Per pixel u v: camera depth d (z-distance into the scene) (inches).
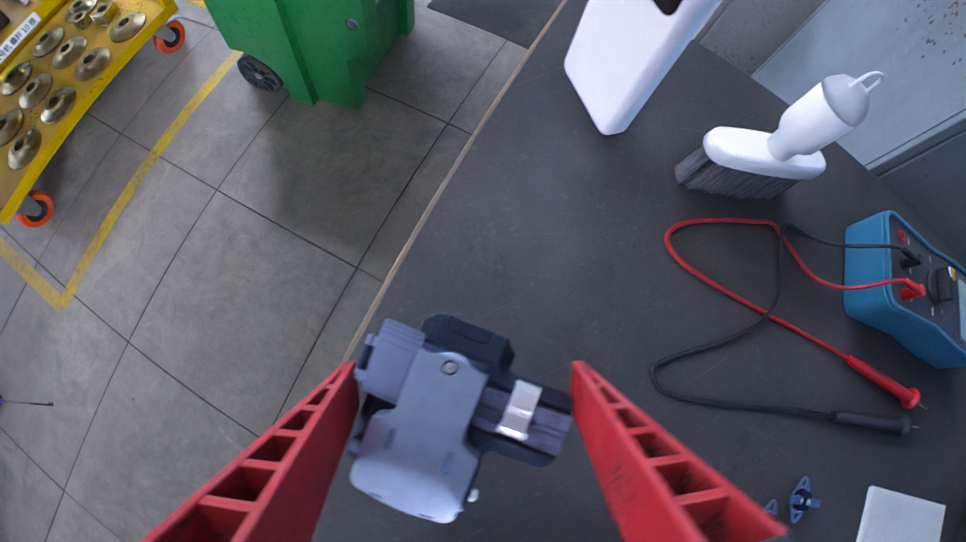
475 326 5.38
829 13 23.21
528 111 10.10
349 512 7.21
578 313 8.96
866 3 18.77
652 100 10.91
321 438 3.81
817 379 9.56
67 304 33.10
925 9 13.48
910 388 9.69
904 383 10.13
